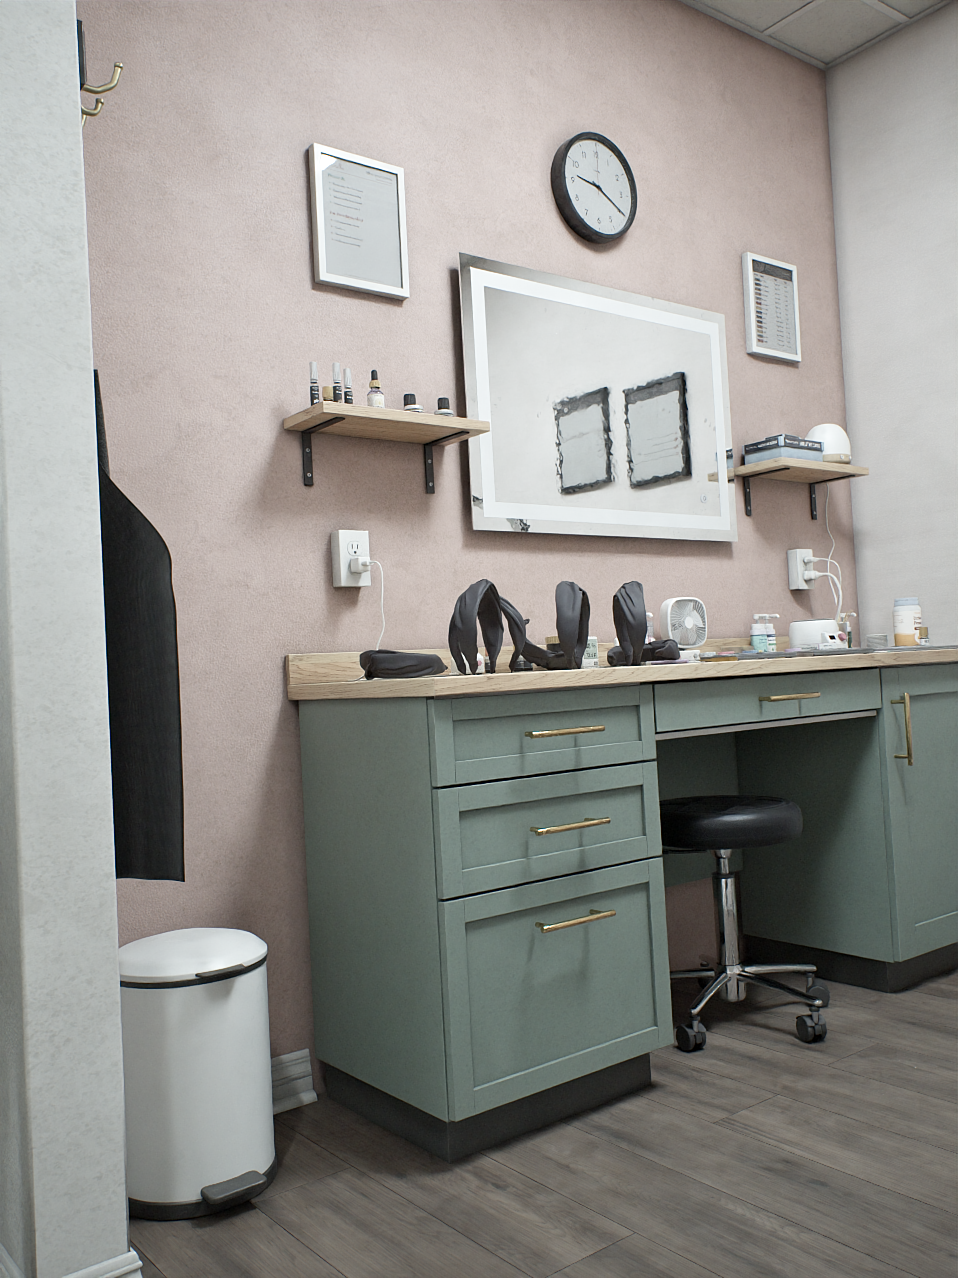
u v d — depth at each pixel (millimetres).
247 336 2169
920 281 3190
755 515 3096
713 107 3085
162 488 2045
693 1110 1990
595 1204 1663
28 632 1384
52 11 1450
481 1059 1830
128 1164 1714
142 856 1654
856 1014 2470
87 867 1412
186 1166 1692
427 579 2398
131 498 2008
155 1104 1695
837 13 3132
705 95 3066
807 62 3369
